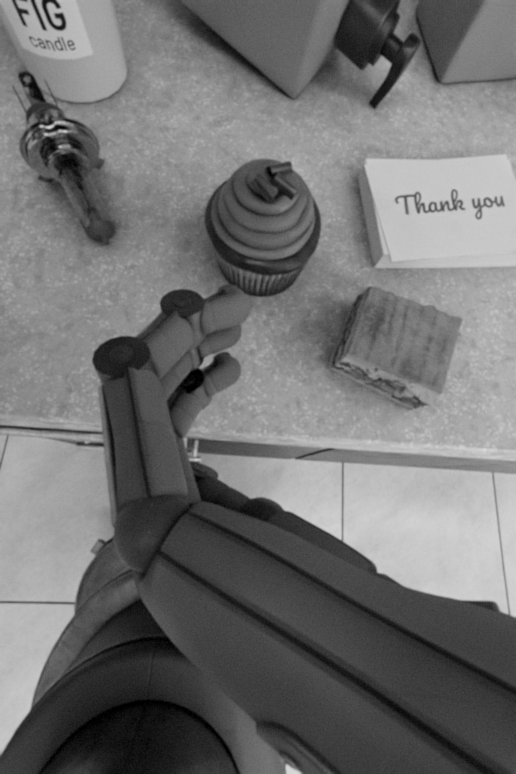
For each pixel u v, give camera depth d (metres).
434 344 0.175
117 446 0.064
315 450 0.665
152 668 0.349
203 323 0.090
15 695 0.878
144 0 0.254
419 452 0.220
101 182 0.215
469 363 0.210
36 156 0.184
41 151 0.182
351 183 0.234
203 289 0.204
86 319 0.193
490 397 0.206
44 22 0.187
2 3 0.183
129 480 0.059
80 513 0.989
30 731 0.329
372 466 1.105
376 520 1.066
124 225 0.209
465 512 1.099
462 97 0.263
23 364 0.183
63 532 0.973
